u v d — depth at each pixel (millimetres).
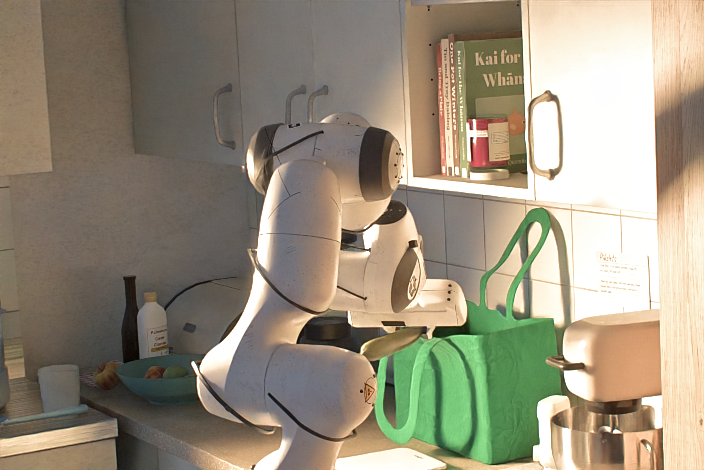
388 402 3770
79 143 4284
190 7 3962
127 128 4344
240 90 3790
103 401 3925
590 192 2739
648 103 2592
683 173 2346
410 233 2762
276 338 2293
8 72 3839
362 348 2878
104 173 4324
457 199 3654
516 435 3231
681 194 2354
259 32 3675
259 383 2253
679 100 2337
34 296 4261
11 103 3848
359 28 3310
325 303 2288
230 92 3829
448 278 3718
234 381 2272
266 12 3638
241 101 3786
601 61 2679
